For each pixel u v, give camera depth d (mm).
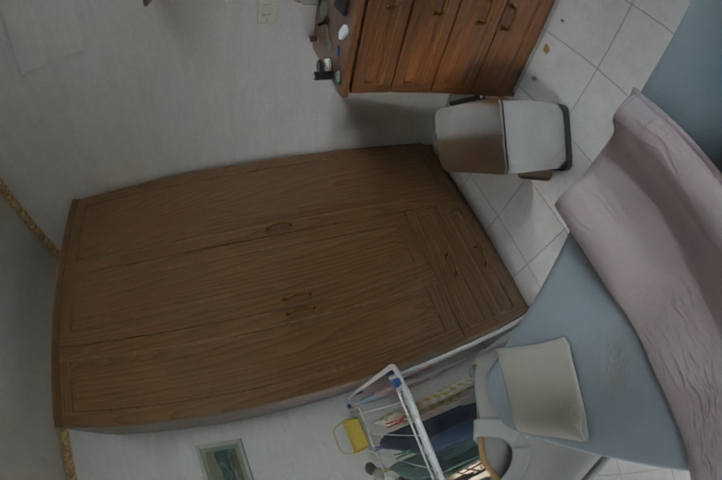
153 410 873
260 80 1278
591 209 238
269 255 1336
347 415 1501
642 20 575
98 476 966
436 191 1725
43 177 1098
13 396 770
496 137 934
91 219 1256
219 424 1350
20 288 1094
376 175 1714
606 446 230
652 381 188
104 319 1014
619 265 216
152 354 997
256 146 1584
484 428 538
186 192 1450
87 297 1041
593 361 263
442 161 1259
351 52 865
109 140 1170
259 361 1072
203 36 1004
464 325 1282
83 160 1170
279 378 1054
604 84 822
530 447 504
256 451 1307
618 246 216
